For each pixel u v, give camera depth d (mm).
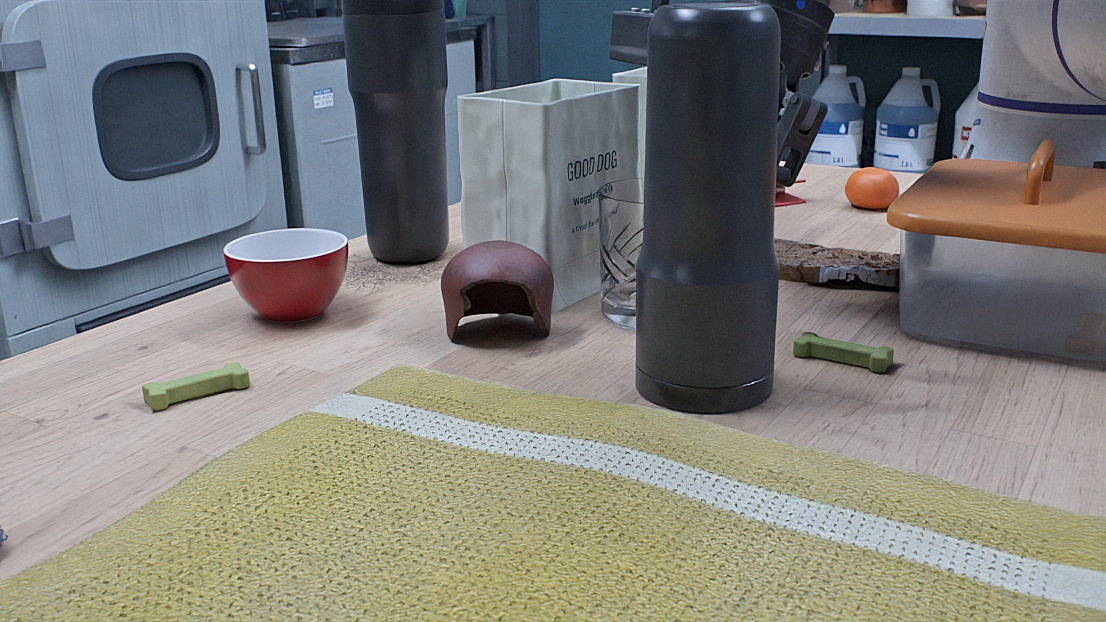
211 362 680
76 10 1779
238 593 427
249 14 2151
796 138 679
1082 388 614
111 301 1978
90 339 725
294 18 3010
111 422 595
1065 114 893
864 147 3018
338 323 747
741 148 547
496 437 560
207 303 796
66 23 1767
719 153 546
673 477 512
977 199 687
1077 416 578
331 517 483
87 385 647
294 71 2283
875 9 2558
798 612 408
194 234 2071
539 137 719
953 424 572
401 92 826
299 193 2371
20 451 561
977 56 2787
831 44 2975
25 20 1704
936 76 2857
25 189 1794
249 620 409
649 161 574
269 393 630
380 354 688
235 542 463
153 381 651
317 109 2360
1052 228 617
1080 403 595
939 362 657
